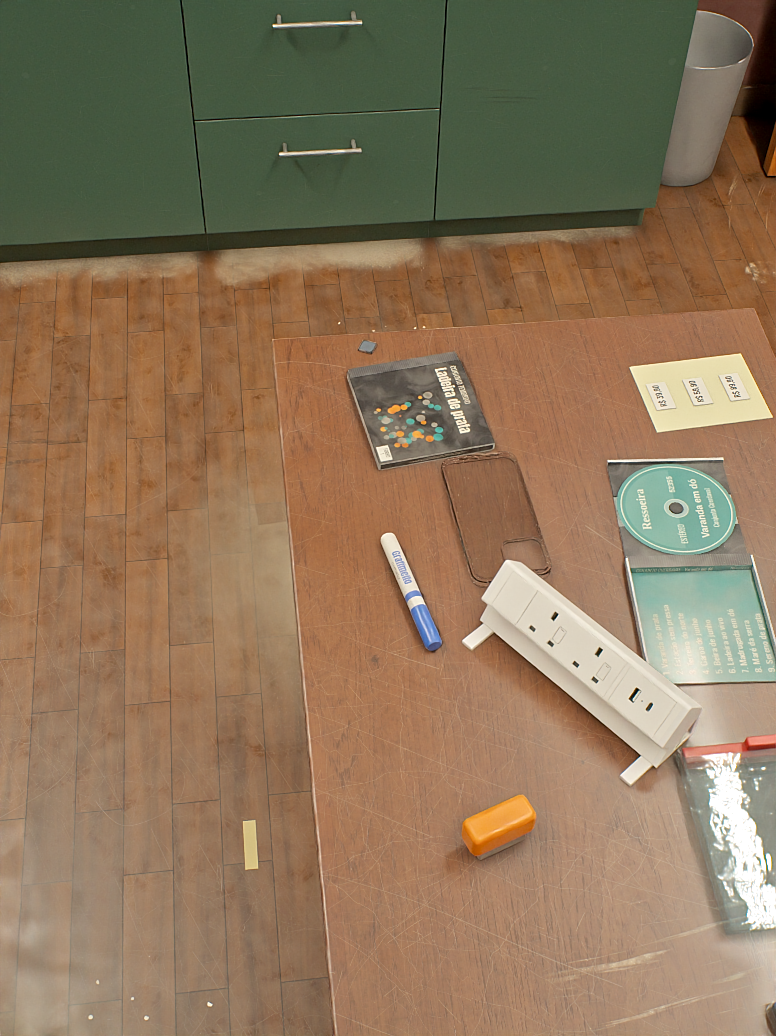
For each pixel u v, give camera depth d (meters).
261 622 2.185
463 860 1.124
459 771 1.177
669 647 1.260
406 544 1.335
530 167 2.628
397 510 1.363
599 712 1.205
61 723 2.058
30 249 2.712
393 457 1.394
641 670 1.161
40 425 2.449
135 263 2.738
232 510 2.331
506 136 2.566
